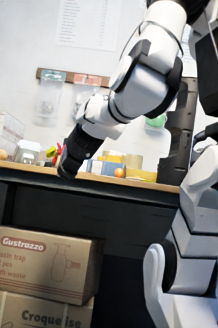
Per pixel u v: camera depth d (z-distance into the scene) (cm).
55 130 217.3
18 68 221.3
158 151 214.0
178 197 150.7
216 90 106.2
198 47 113.6
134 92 94.8
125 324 206.7
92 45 220.6
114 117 102.5
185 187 117.0
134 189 151.6
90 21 221.8
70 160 127.8
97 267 178.6
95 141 123.2
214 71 106.9
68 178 130.5
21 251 163.4
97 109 111.7
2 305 159.3
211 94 108.4
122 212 211.9
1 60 222.1
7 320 159.1
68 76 217.8
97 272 179.9
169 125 161.3
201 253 119.7
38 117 218.4
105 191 152.0
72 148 125.4
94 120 112.7
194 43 115.4
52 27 222.6
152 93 95.0
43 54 221.4
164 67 94.9
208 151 107.1
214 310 121.9
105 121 110.6
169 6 100.0
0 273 163.8
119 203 212.4
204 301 121.3
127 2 222.0
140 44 93.9
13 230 164.8
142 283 208.2
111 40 220.4
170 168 158.6
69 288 159.0
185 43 218.5
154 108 96.8
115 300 208.0
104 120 110.6
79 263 159.4
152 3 103.0
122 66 93.7
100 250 180.2
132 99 95.8
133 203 205.4
